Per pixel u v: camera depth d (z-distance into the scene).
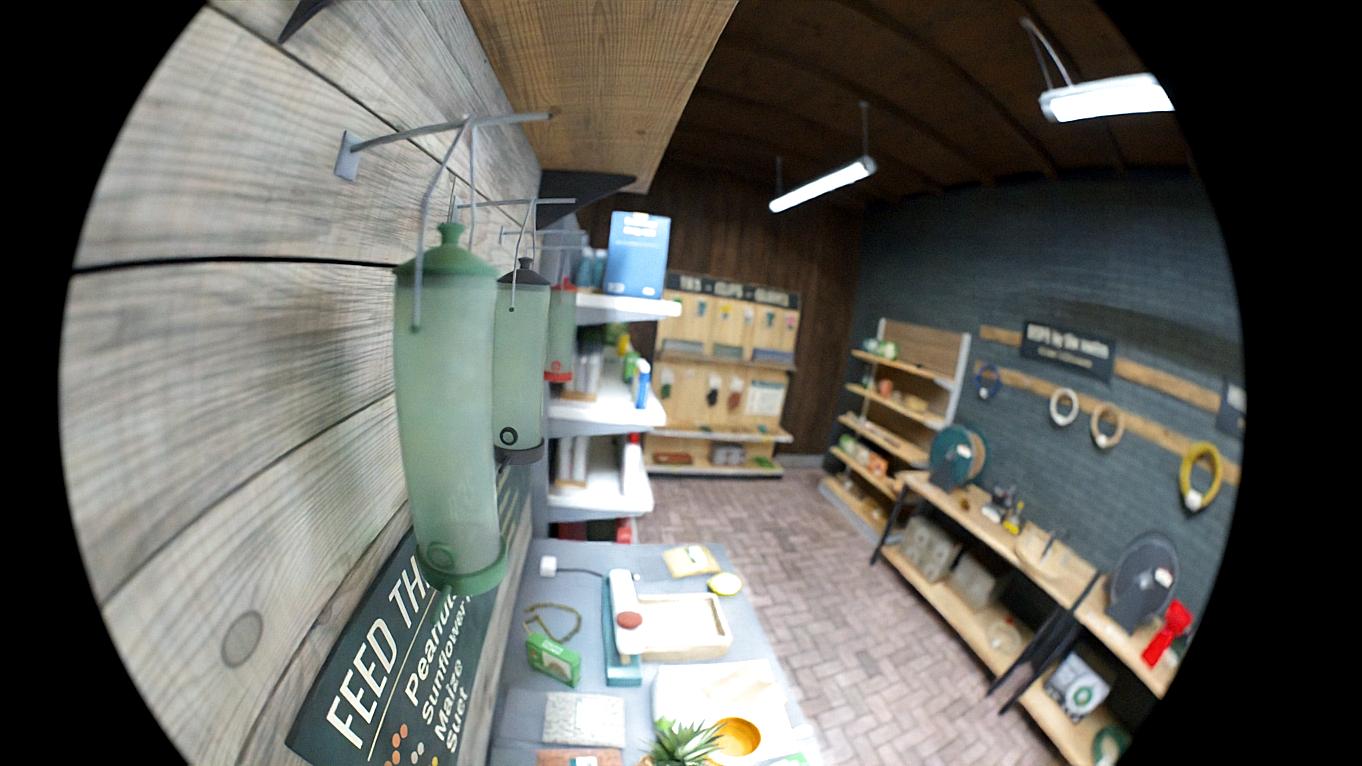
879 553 2.276
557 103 0.438
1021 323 1.607
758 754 0.428
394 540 0.282
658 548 1.240
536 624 0.819
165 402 0.051
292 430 0.151
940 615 1.666
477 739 0.389
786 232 3.395
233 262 0.086
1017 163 1.213
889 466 2.966
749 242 3.384
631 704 0.619
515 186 0.585
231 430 0.097
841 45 1.036
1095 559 0.787
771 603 1.976
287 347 0.142
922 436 2.585
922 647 1.436
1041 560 0.952
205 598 0.055
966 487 1.781
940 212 2.292
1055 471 1.264
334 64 0.094
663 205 3.194
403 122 0.199
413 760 0.181
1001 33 0.408
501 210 0.545
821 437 4.081
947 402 2.328
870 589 2.046
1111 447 0.843
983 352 1.985
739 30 1.138
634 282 1.210
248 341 0.108
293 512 0.146
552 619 0.849
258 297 0.110
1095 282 0.931
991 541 1.286
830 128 1.921
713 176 3.162
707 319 3.503
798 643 1.634
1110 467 0.832
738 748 0.500
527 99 0.418
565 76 0.358
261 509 0.116
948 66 0.783
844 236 3.469
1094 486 0.932
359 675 0.162
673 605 0.902
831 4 0.722
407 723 0.203
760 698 0.616
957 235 2.143
